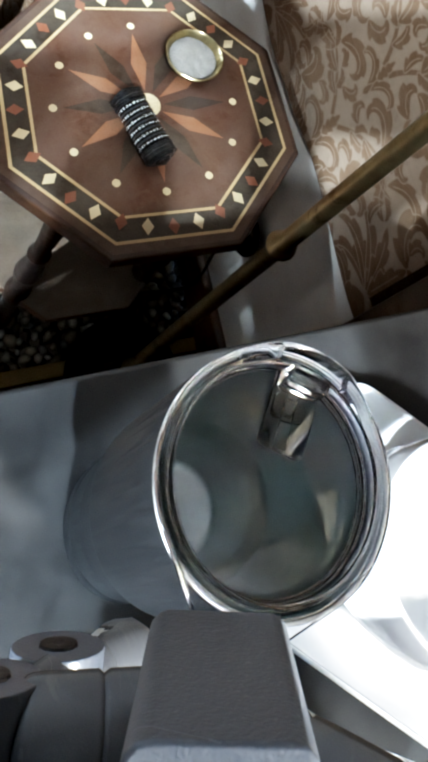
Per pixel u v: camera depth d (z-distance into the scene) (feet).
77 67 3.373
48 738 0.385
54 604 1.476
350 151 3.531
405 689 1.616
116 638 0.577
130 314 4.849
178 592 1.039
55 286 4.169
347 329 2.005
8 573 1.471
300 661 1.593
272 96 3.720
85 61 3.403
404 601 1.677
